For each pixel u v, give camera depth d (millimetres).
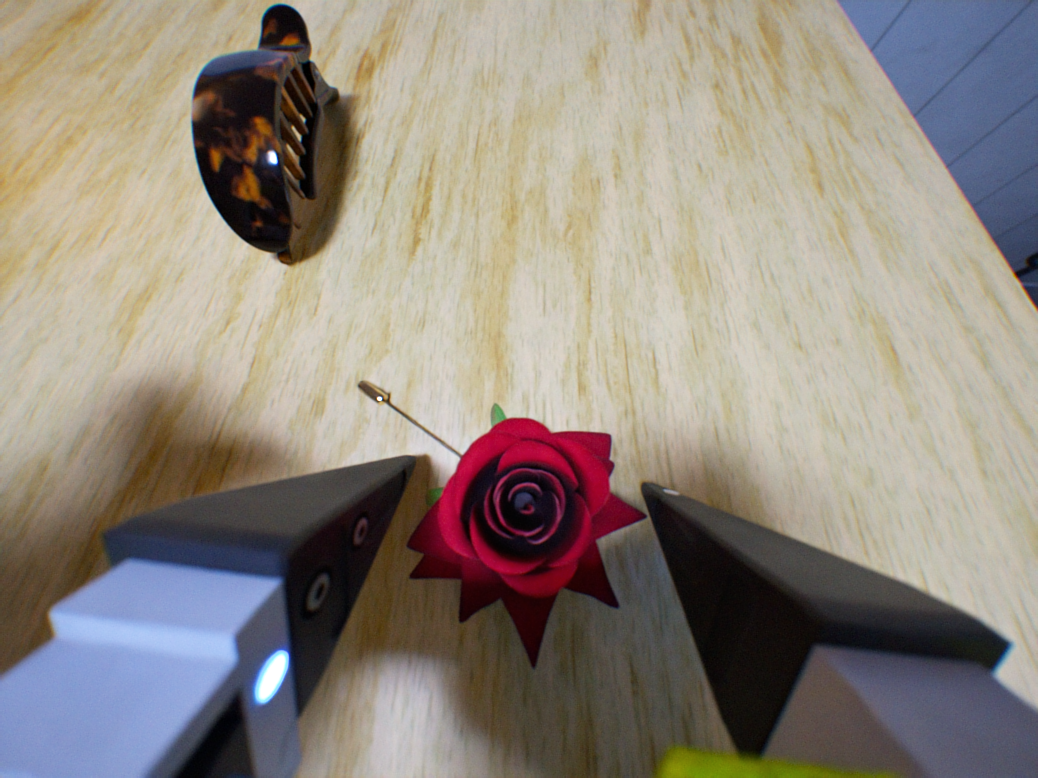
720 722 88
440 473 113
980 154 583
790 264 142
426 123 182
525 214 156
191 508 52
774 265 142
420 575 96
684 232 150
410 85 195
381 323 135
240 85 119
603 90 190
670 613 97
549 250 148
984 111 523
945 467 111
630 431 117
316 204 161
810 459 113
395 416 121
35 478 115
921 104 520
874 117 177
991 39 445
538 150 172
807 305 135
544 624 85
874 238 147
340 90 194
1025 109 517
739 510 107
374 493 73
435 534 98
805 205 155
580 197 159
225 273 146
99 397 126
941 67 476
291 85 133
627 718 89
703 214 154
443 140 176
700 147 171
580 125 179
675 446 115
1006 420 116
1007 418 116
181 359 131
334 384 126
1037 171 604
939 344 127
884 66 480
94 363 131
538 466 90
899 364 125
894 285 138
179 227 157
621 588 100
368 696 91
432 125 181
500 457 92
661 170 165
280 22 148
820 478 110
